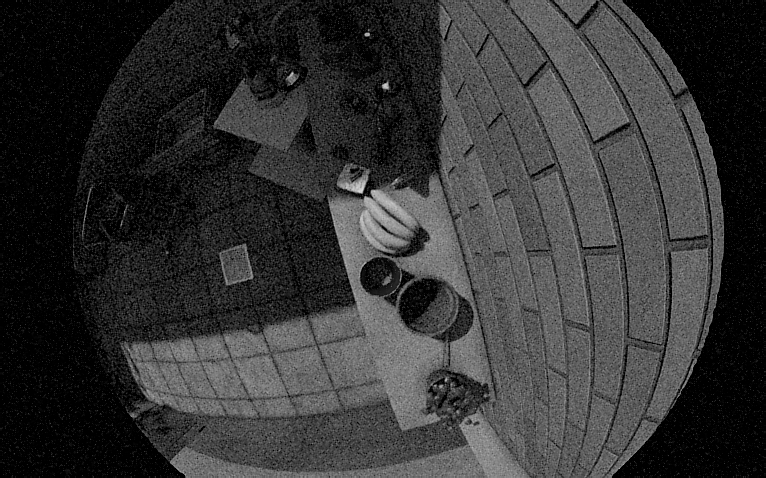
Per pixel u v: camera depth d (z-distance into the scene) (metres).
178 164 1.212
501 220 0.519
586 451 0.255
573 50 0.191
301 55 0.835
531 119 0.327
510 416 0.676
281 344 1.396
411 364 0.782
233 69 1.129
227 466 0.685
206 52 0.870
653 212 0.168
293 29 1.033
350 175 0.771
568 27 0.174
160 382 1.251
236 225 1.428
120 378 1.110
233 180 1.445
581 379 0.319
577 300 0.325
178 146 1.045
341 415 1.334
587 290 0.304
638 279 0.202
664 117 0.113
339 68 0.840
